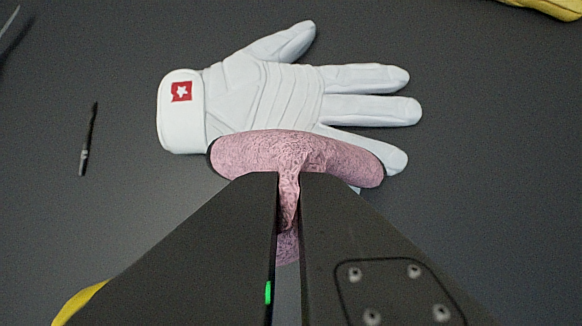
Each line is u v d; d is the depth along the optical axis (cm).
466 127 24.1
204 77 23.4
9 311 24.9
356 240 6.2
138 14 30.5
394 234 6.4
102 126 27.9
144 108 27.9
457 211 22.7
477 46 25.5
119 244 25.1
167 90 22.9
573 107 23.5
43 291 24.9
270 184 8.6
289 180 8.9
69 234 25.8
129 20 30.4
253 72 22.9
